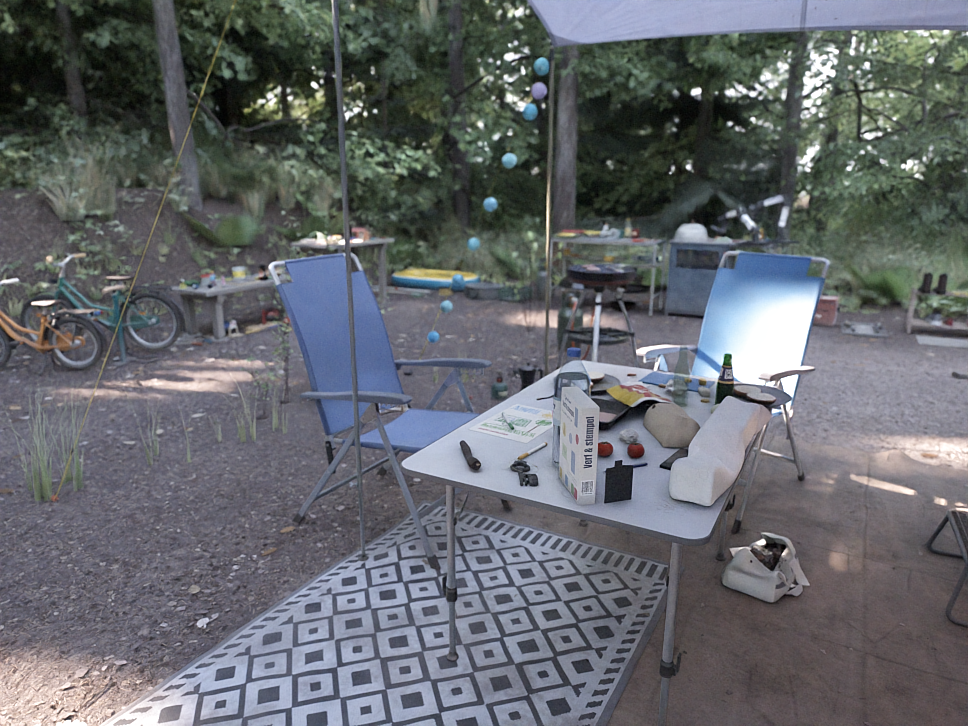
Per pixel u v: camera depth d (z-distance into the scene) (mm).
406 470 1805
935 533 2653
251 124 11452
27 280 6398
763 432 2855
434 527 2825
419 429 2918
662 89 9554
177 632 2212
